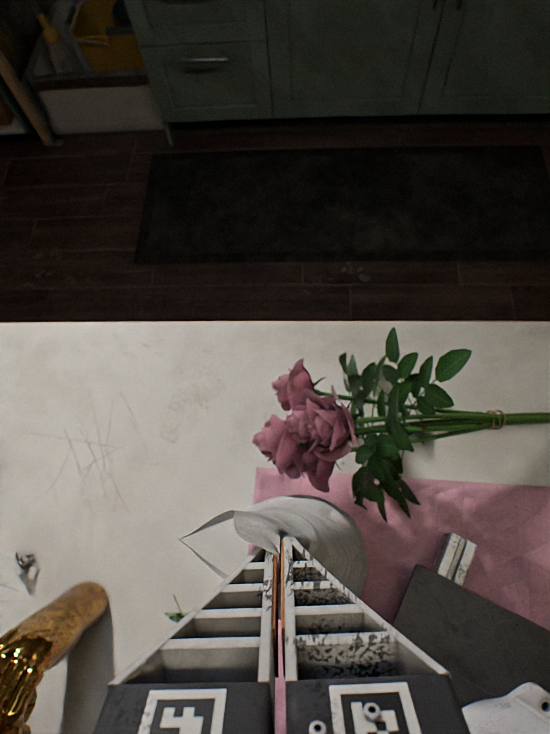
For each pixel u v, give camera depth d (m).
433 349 0.626
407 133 1.936
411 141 1.918
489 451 0.571
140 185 1.922
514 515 0.542
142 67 1.936
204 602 0.140
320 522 0.282
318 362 0.629
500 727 0.399
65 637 0.449
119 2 1.851
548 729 0.372
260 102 1.791
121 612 0.530
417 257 1.704
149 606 0.531
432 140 1.914
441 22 1.488
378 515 0.552
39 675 0.403
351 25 1.518
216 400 0.619
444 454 0.574
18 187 1.966
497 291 1.635
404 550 0.536
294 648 0.120
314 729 0.096
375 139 1.934
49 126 2.034
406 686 0.106
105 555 0.555
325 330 0.646
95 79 1.806
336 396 0.436
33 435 0.617
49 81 1.815
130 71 1.795
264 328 0.653
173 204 1.867
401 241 1.733
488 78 1.669
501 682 0.451
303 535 0.211
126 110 1.945
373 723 0.098
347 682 0.108
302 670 0.124
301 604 0.146
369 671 0.124
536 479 0.555
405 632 0.473
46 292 1.755
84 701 0.498
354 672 0.124
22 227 1.881
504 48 1.564
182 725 0.100
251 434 0.599
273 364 0.632
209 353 0.645
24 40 1.828
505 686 0.449
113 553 0.555
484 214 1.755
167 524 0.564
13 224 1.891
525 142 1.882
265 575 0.152
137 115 1.968
